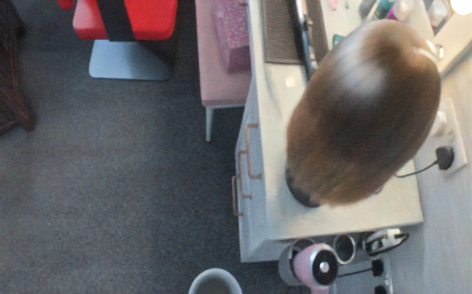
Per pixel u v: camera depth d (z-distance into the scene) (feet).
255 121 3.244
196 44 5.839
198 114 5.432
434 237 2.504
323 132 1.619
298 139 1.943
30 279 4.356
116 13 3.898
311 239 2.669
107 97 5.360
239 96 3.991
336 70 1.467
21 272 4.366
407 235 2.135
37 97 5.228
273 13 3.070
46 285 4.365
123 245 4.685
